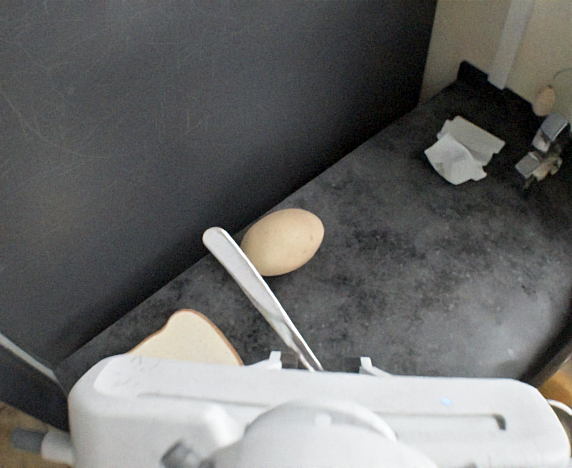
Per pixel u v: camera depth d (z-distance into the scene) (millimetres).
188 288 513
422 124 626
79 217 425
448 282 507
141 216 484
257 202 615
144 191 464
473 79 647
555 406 332
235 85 454
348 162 595
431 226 543
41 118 334
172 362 222
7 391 503
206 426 155
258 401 190
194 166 491
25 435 169
